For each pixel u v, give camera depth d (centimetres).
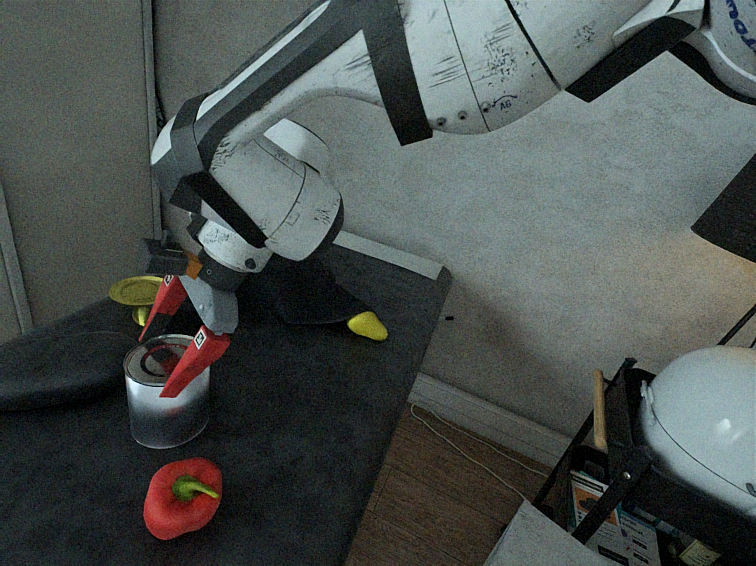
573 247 128.0
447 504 133.9
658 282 122.4
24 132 126.3
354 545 115.9
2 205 123.5
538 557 49.6
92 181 152.1
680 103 104.9
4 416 52.1
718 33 19.2
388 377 76.2
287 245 37.7
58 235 147.5
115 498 46.2
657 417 72.1
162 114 169.8
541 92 24.0
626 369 90.2
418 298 107.0
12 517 42.6
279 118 28.4
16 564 39.5
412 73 23.7
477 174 131.0
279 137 42.6
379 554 115.2
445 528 126.3
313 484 53.3
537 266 134.5
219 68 152.8
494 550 58.5
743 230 78.5
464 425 164.7
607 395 92.2
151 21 150.1
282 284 79.1
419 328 95.3
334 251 122.1
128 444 52.4
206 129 29.0
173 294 52.9
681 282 120.0
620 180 116.4
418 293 109.5
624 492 67.8
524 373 151.0
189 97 162.9
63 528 42.6
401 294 106.4
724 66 20.8
